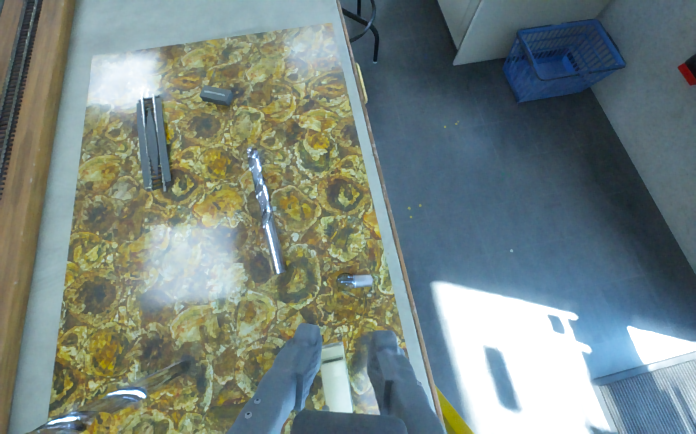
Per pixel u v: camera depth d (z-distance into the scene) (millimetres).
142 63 426
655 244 1191
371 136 390
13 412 286
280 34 446
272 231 328
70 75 419
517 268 1156
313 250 339
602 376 1034
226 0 470
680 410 996
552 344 1067
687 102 1077
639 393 1012
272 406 112
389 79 1455
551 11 1264
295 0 471
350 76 422
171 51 434
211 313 316
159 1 468
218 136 387
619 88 1309
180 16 458
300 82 417
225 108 402
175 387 293
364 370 299
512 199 1251
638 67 1217
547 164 1306
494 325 1087
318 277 329
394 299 321
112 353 302
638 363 1049
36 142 363
